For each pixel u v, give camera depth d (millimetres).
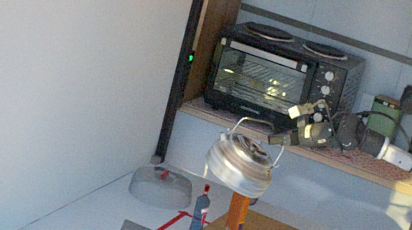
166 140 3003
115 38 2439
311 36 3465
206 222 2638
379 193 3063
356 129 2082
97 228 2404
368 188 3076
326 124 2124
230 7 3451
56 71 2186
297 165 3165
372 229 3095
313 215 3173
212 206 2774
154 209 2634
